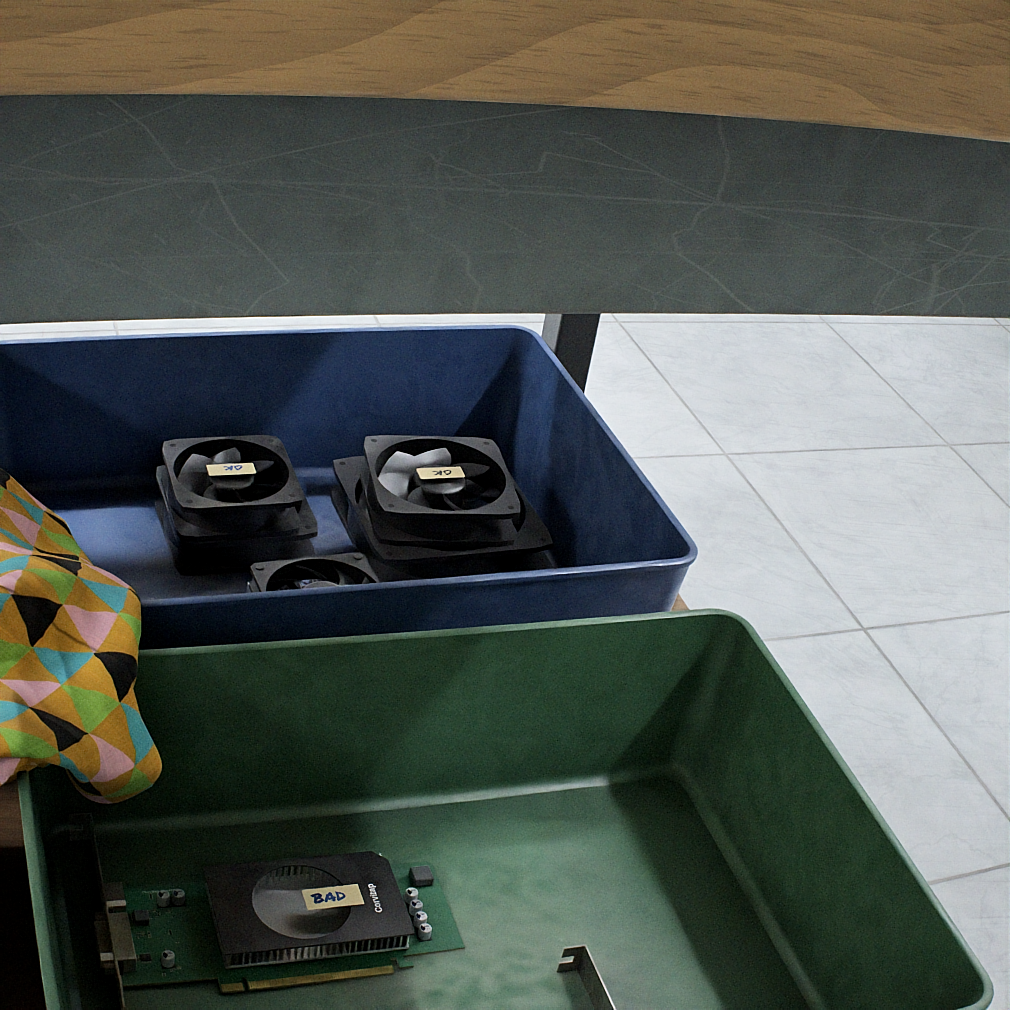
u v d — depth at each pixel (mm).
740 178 248
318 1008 665
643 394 1666
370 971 686
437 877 746
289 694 733
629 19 183
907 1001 645
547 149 234
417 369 1038
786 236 258
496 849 772
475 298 245
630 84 189
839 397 1741
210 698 719
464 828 781
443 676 759
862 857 685
